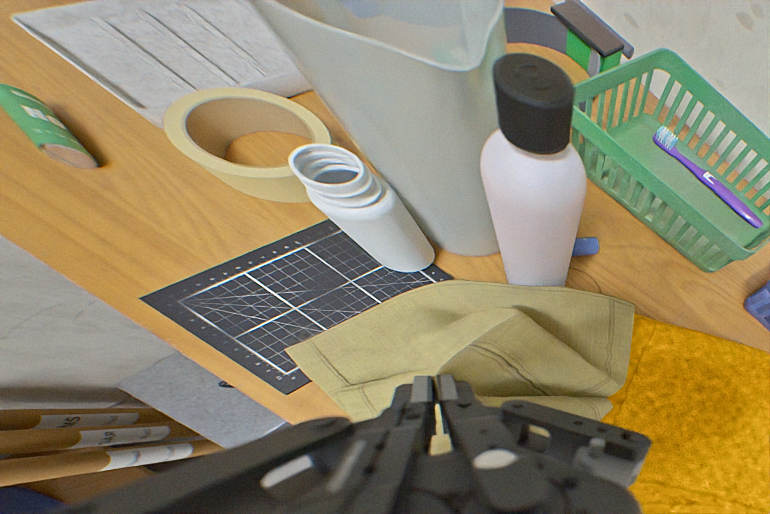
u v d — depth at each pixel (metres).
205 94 0.188
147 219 0.191
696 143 0.313
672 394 0.229
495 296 0.217
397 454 0.057
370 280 0.215
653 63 0.247
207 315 0.189
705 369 0.239
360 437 0.061
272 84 0.210
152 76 0.198
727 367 0.244
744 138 0.265
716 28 0.250
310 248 0.209
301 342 0.199
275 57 0.218
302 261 0.206
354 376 0.204
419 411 0.084
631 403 0.220
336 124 0.228
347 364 0.203
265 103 0.197
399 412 0.082
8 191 0.177
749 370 0.246
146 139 0.197
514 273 0.187
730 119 0.259
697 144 0.287
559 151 0.104
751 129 0.256
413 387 0.104
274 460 0.057
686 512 0.227
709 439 0.232
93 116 0.192
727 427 0.237
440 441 0.194
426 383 0.110
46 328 0.523
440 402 0.096
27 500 0.641
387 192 0.160
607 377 0.200
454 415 0.085
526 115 0.089
